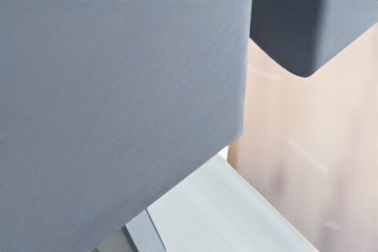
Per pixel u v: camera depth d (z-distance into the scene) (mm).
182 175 53
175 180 53
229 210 145
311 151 186
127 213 51
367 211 175
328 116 190
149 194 51
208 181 149
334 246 172
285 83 197
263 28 57
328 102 192
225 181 148
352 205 177
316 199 179
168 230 145
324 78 196
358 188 179
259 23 56
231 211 145
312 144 187
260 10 55
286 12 51
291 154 186
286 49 56
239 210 145
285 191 182
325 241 173
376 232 172
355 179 180
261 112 194
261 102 196
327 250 172
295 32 52
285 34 54
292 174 184
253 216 143
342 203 177
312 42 51
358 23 53
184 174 53
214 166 151
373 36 200
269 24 55
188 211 146
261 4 54
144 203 52
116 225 52
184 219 146
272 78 199
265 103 195
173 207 147
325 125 189
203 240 143
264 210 144
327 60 55
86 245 51
